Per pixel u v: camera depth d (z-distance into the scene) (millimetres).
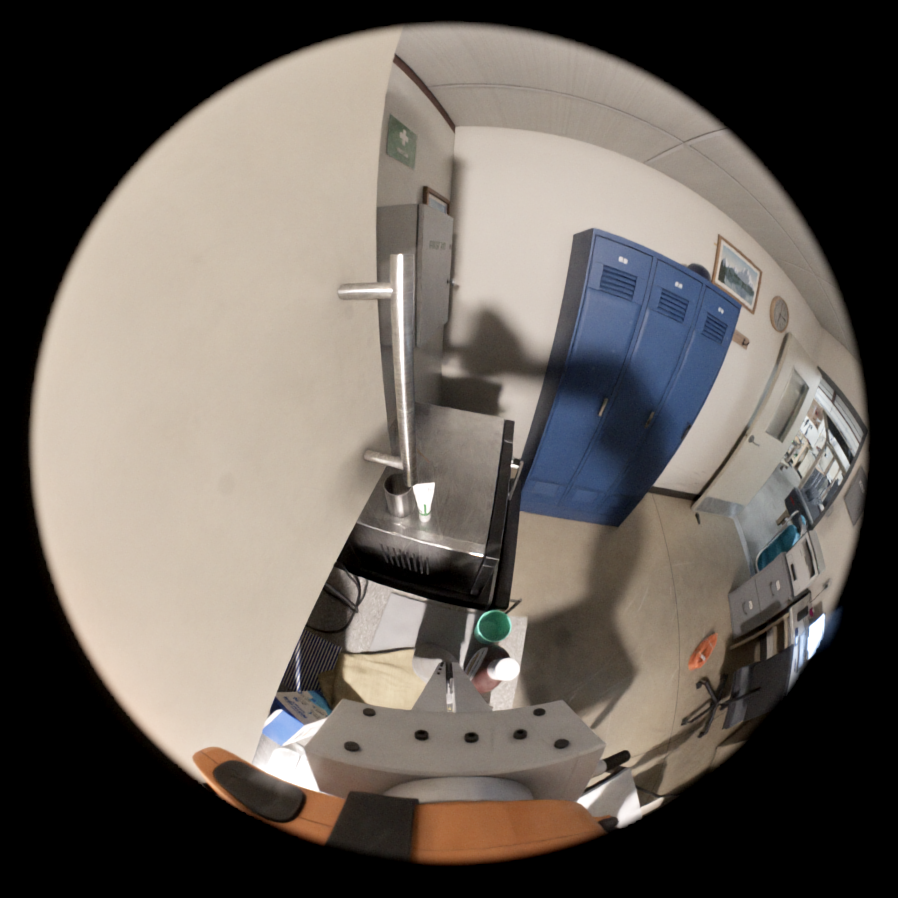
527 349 1589
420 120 451
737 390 1167
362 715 72
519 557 1622
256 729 59
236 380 77
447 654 210
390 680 429
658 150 335
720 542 1525
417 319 753
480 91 333
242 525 89
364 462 210
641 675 880
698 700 513
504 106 440
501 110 482
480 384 1840
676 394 1032
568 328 1131
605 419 1261
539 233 1102
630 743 496
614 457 1395
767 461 1174
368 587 617
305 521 139
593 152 633
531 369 1670
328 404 145
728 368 1119
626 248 713
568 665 1048
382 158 437
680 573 1393
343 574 636
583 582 1462
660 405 1103
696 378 933
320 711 280
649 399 1107
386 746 52
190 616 51
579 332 1026
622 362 1044
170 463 52
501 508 582
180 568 53
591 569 1530
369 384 191
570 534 1753
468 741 58
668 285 734
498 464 684
